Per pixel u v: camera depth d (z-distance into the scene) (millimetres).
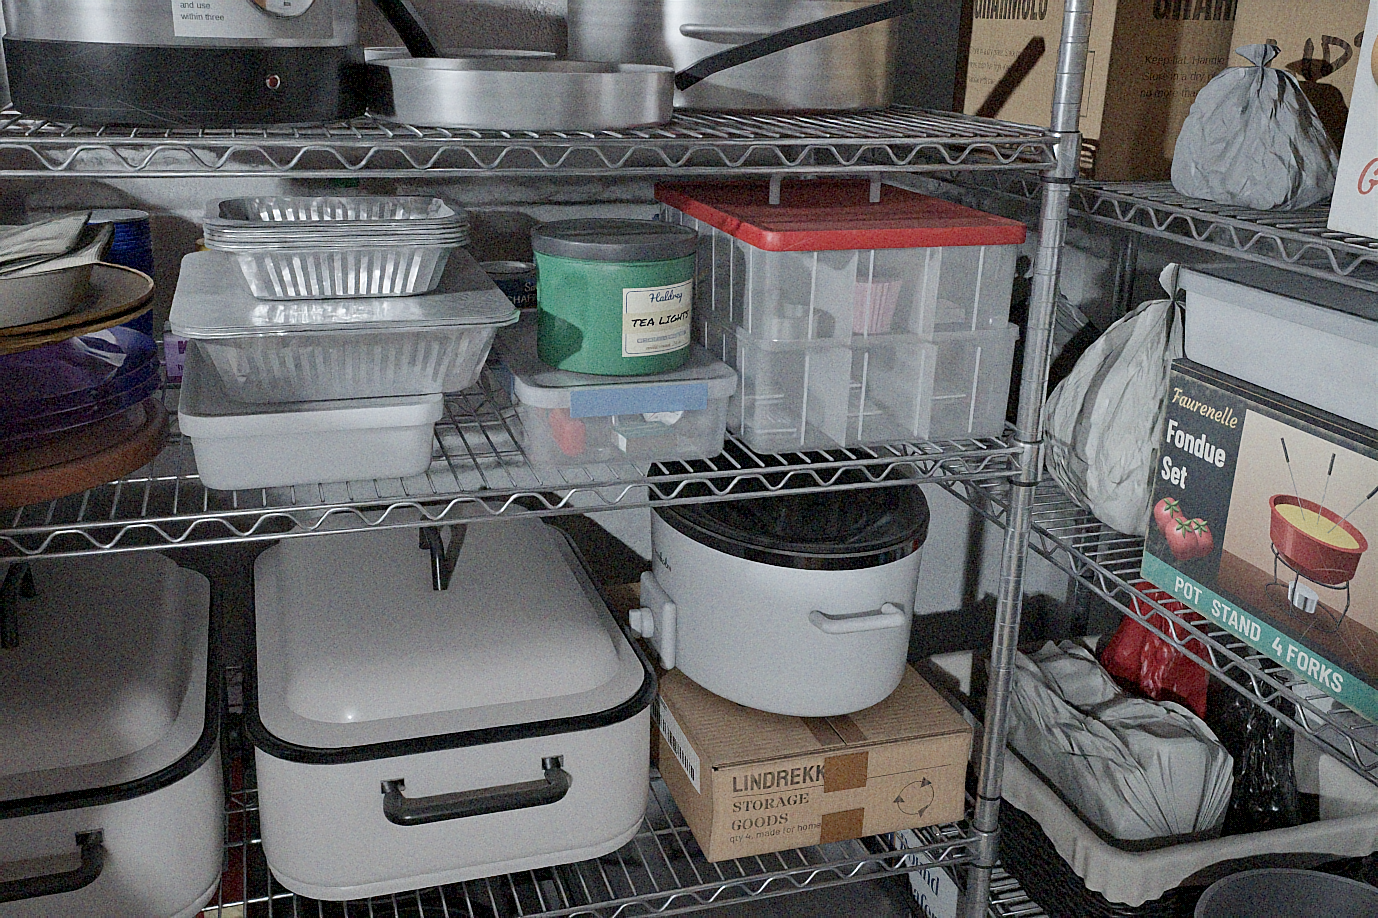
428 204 1252
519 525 1607
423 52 1338
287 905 1730
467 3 1726
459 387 1154
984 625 2294
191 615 1454
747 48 1192
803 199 1380
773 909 1492
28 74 1012
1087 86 1273
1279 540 1075
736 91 1314
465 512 1638
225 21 990
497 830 1291
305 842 1248
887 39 1387
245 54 1002
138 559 1483
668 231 1224
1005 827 1562
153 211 1691
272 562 1591
